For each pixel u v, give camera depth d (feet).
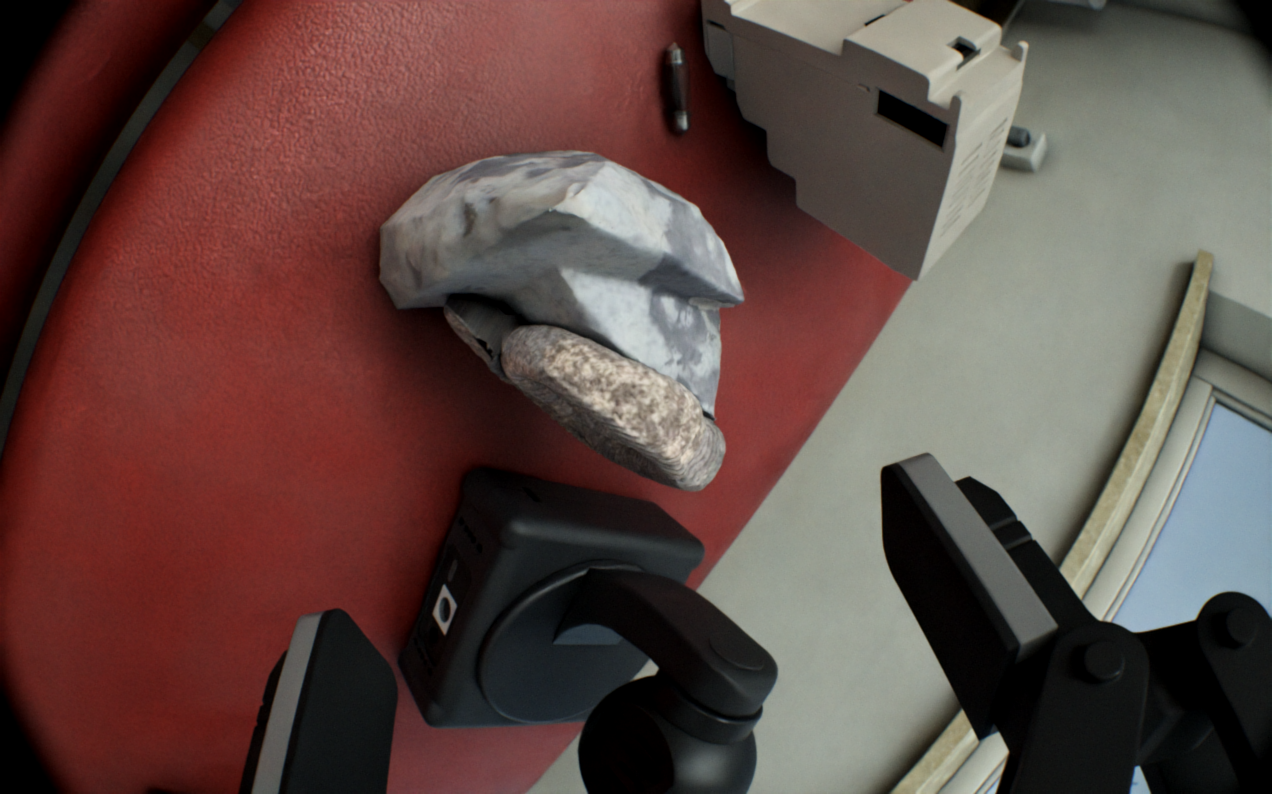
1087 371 2.606
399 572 0.722
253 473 0.578
